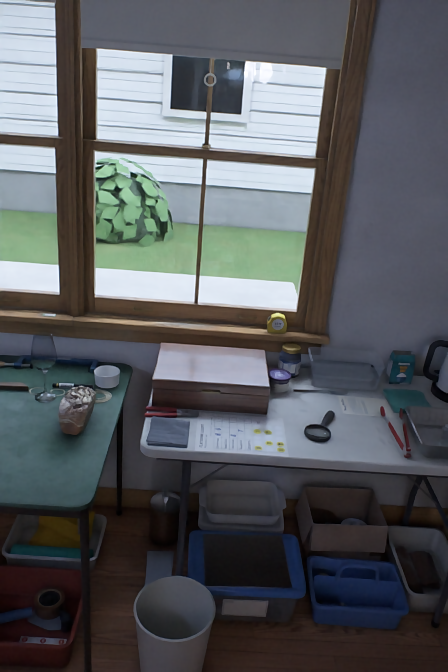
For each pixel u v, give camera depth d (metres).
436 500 2.224
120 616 2.087
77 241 2.146
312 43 1.872
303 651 2.014
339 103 1.961
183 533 2.002
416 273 2.193
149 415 1.903
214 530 2.273
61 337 2.297
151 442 1.774
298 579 2.084
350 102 1.945
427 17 1.856
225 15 1.841
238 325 2.292
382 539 2.339
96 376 2.107
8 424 1.863
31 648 1.822
